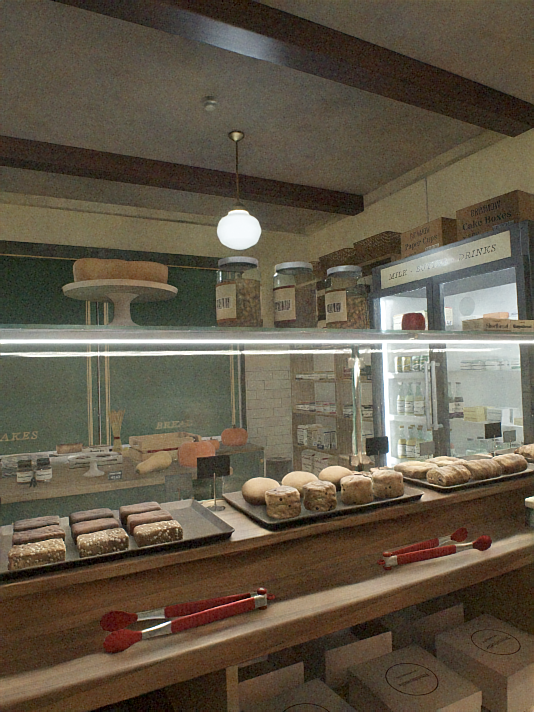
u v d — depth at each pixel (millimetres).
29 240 4131
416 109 2938
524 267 2291
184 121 3003
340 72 2310
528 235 2313
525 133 3023
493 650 1110
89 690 561
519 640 1145
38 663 596
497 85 2691
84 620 691
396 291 3094
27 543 743
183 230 4776
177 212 4685
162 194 4222
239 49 2119
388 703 946
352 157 3600
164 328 1000
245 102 2812
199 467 978
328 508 927
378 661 1090
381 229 4295
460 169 3495
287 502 886
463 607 1427
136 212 4500
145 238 4598
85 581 685
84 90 2625
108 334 984
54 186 3944
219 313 1208
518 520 1095
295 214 4890
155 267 1096
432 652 1281
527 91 2753
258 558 822
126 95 2692
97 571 693
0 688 546
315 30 2155
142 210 4527
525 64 2497
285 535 837
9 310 4024
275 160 3615
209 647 632
